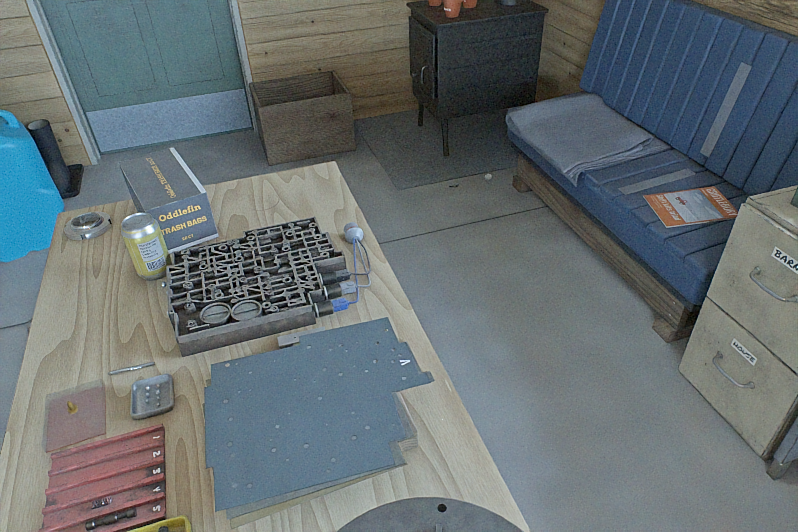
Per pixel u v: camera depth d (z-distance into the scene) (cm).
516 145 290.6
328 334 93.3
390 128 368.7
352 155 342.8
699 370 192.4
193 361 95.3
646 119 253.6
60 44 312.7
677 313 210.0
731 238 167.1
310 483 72.8
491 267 255.6
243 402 83.2
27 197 262.4
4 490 78.0
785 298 150.8
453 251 265.7
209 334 95.1
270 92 350.0
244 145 358.3
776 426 166.8
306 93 357.4
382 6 345.2
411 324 100.2
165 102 347.0
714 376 186.3
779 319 157.6
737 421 181.1
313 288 101.9
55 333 101.6
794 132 192.9
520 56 316.1
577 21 317.3
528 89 329.8
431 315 232.9
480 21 295.2
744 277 165.8
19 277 262.2
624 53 262.7
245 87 356.8
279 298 100.8
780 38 195.1
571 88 336.7
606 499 169.3
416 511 57.8
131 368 93.9
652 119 250.4
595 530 162.2
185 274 106.3
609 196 225.1
